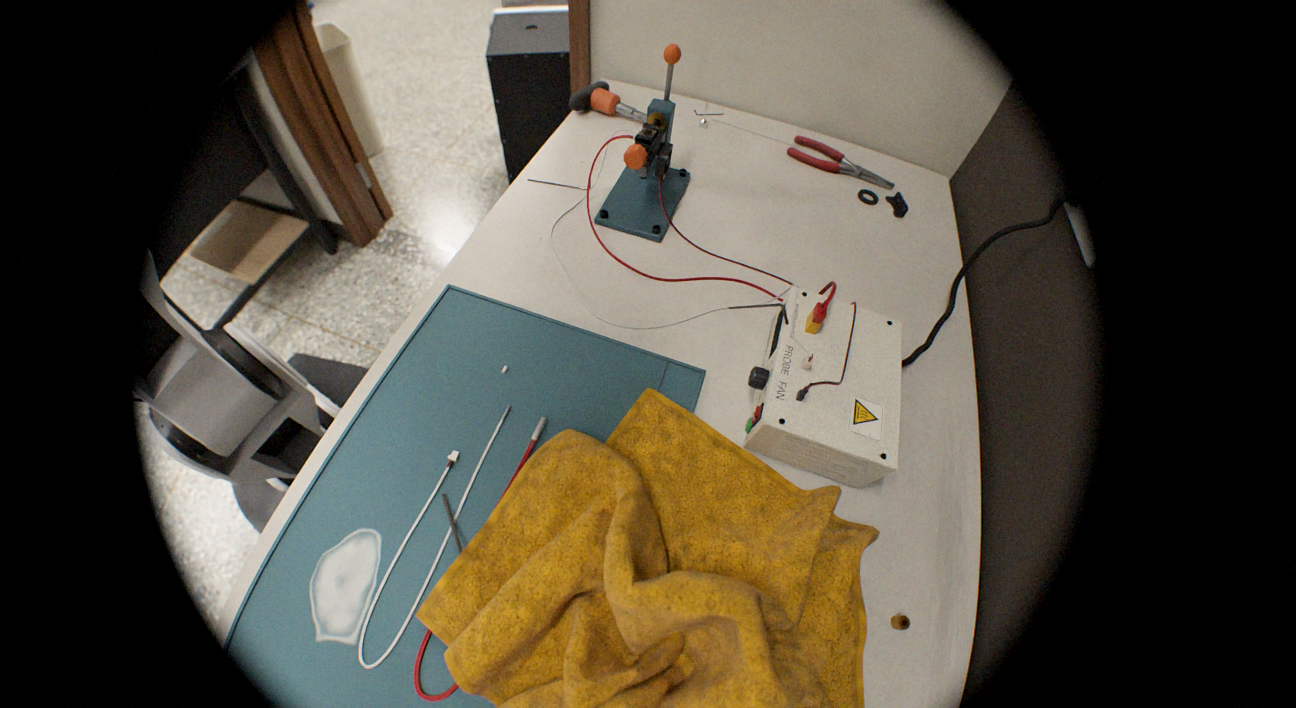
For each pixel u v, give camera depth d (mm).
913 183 596
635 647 273
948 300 481
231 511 1010
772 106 649
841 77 574
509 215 515
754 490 356
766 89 630
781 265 493
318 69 1047
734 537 326
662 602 242
